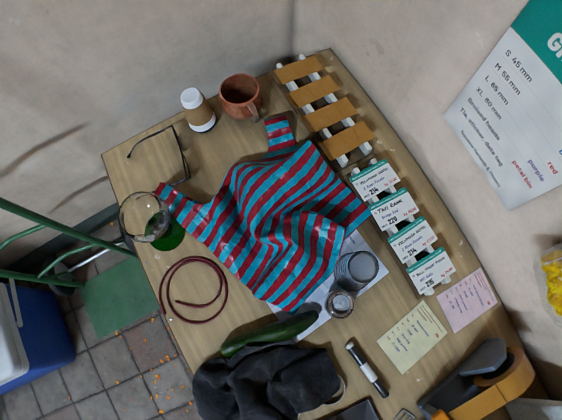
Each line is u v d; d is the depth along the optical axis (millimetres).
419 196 686
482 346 576
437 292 628
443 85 514
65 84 701
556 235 414
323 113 697
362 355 596
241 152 718
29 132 753
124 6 611
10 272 891
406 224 651
